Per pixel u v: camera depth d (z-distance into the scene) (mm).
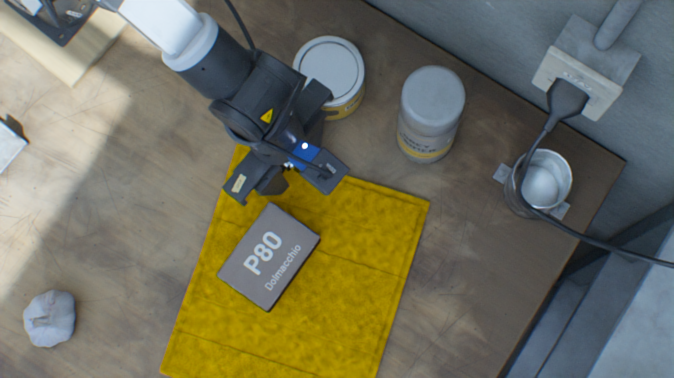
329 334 1349
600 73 1082
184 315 1351
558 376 1661
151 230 1374
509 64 1337
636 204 1551
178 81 1411
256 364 1340
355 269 1364
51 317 1304
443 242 1376
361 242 1371
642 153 1345
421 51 1422
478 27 1285
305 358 1342
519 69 1332
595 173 1395
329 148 1397
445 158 1396
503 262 1372
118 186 1384
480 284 1367
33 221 1375
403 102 1206
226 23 1426
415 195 1387
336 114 1373
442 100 1204
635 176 1441
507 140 1401
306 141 1322
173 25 1075
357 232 1373
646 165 1376
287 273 1335
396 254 1368
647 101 1187
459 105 1204
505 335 1355
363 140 1399
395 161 1395
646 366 1272
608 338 1285
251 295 1330
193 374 1338
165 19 1068
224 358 1341
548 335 2067
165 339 1349
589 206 1387
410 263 1366
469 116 1407
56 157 1390
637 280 1690
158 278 1363
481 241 1377
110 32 1407
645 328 1280
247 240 1342
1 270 1363
